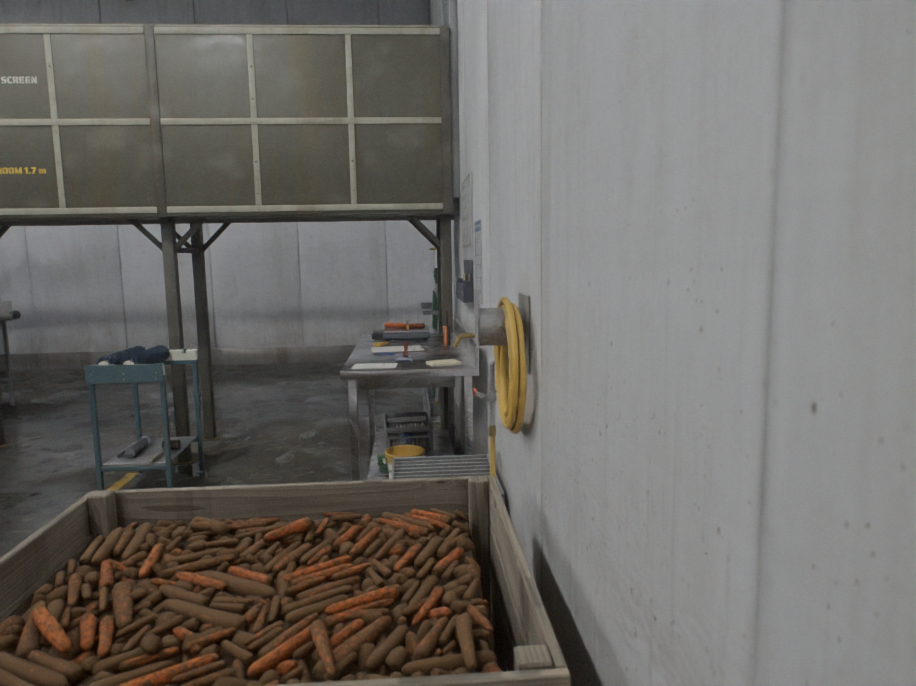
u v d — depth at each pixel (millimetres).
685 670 911
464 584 1535
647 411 1032
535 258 1912
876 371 521
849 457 556
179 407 4697
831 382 577
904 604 497
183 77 4299
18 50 4213
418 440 4356
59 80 4252
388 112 4412
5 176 4305
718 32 767
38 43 4216
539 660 1098
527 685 1067
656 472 1000
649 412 1023
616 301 1172
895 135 494
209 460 4799
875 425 523
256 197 4421
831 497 581
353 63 4358
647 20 988
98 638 1339
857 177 537
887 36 499
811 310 603
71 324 8915
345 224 8985
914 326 480
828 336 579
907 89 481
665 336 951
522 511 2265
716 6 770
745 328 723
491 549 1963
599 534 1320
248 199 4424
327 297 9095
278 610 1416
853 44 537
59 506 3943
